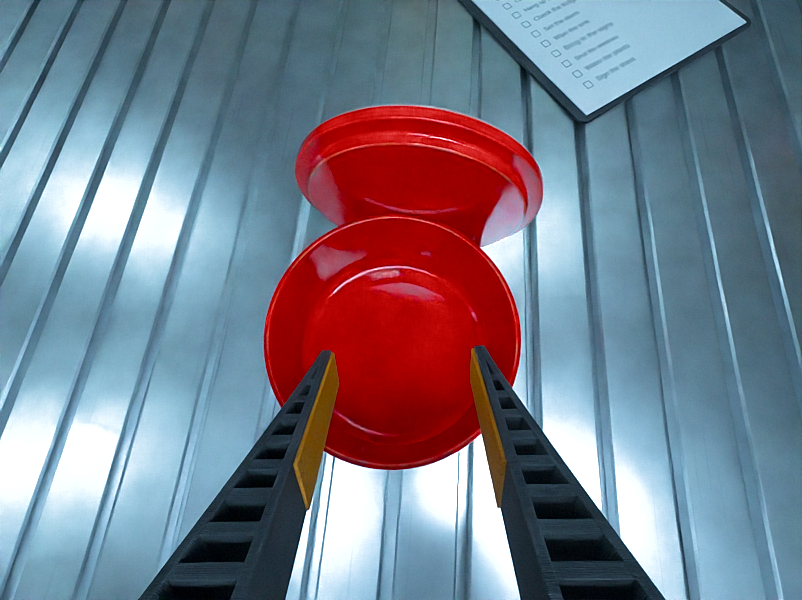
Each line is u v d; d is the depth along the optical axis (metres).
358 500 0.236
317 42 0.358
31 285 0.284
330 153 0.172
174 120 0.344
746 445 0.246
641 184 0.309
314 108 0.333
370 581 0.222
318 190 0.205
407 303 0.270
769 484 0.235
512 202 0.189
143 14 0.373
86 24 0.370
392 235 0.239
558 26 0.354
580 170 0.323
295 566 0.225
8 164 0.319
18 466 0.245
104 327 0.284
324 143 0.172
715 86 0.335
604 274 0.281
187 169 0.315
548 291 0.277
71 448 0.248
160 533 0.232
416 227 0.225
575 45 0.346
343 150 0.166
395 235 0.239
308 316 0.261
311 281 0.239
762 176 0.305
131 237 0.303
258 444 0.096
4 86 0.347
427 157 0.161
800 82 0.335
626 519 0.230
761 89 0.333
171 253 0.291
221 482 0.240
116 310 0.277
